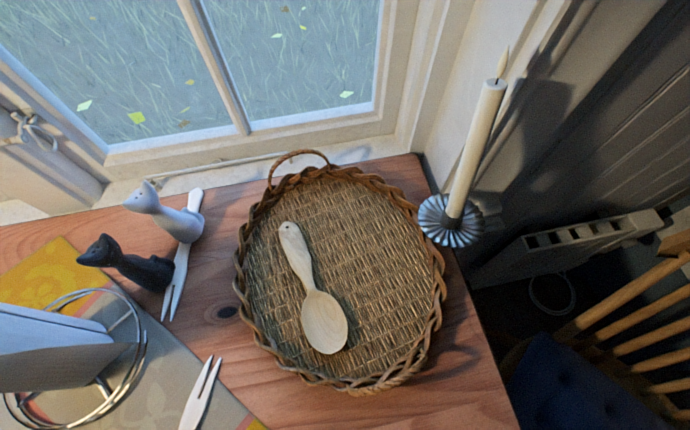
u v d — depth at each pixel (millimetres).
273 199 482
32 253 462
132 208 369
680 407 1004
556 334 625
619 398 584
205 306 426
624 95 387
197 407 367
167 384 385
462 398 375
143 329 409
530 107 347
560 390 591
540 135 397
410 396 377
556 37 272
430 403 373
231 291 435
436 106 462
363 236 463
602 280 1063
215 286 438
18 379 292
